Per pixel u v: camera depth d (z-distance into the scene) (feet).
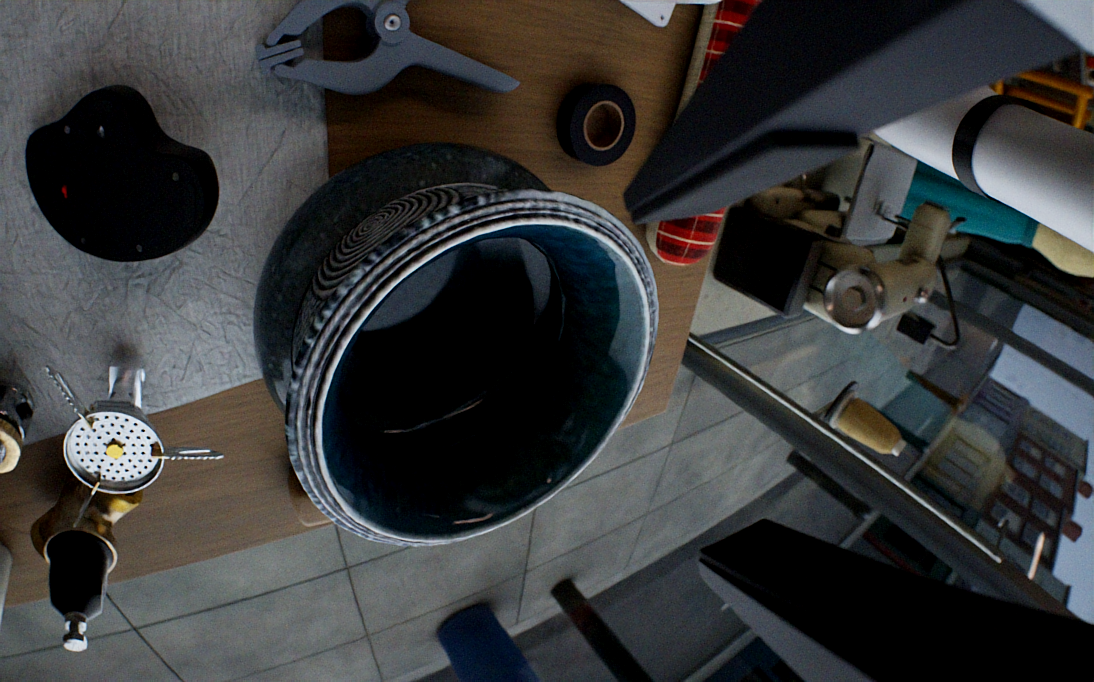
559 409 1.229
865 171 2.560
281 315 0.866
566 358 1.233
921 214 2.513
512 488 1.164
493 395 1.489
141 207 0.699
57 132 0.593
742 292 2.656
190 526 1.231
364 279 0.661
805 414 2.130
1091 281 9.140
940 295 5.671
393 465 1.038
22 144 0.610
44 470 0.892
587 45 1.216
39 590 0.978
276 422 1.258
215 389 1.108
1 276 0.680
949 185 4.446
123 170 0.660
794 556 0.216
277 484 1.351
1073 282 9.801
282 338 0.884
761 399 2.946
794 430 2.774
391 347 1.298
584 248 0.913
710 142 0.164
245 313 1.073
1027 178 0.474
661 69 1.382
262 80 0.850
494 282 1.379
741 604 0.213
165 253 0.749
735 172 0.168
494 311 1.423
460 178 0.933
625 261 0.937
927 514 2.128
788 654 0.179
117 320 0.889
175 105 0.772
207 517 1.254
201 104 0.802
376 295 0.674
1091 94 6.317
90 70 0.635
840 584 0.182
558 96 1.254
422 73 1.034
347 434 0.883
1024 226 4.013
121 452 0.755
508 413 1.291
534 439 1.224
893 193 2.957
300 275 0.847
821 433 2.667
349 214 0.850
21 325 0.746
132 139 0.638
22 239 0.684
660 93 1.427
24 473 0.857
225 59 0.785
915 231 2.569
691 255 1.590
